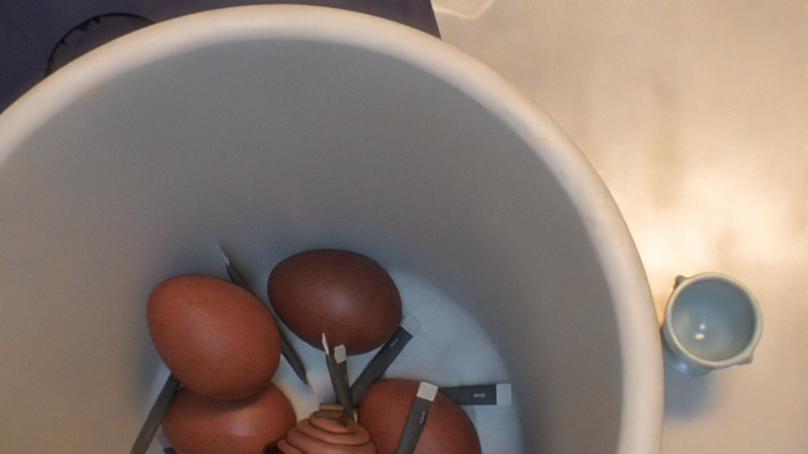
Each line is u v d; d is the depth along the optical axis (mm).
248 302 654
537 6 805
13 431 557
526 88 789
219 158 597
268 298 753
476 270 659
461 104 504
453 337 742
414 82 510
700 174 769
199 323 636
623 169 772
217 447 672
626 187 769
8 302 542
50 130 505
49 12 816
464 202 591
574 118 783
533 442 673
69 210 553
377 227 689
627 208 765
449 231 641
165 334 640
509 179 525
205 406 677
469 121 511
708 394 731
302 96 549
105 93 508
